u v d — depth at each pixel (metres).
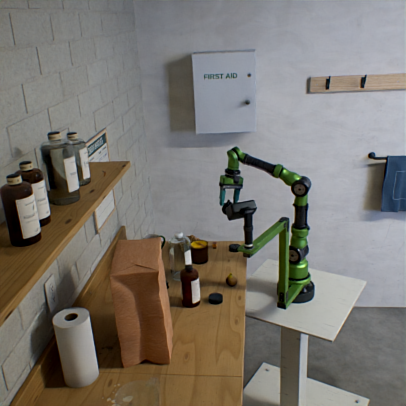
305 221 2.064
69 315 1.524
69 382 1.539
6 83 1.370
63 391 1.529
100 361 1.654
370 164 3.021
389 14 2.694
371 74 2.811
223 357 1.640
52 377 1.592
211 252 2.370
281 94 2.918
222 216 3.259
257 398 2.628
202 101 2.833
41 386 1.525
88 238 2.021
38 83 1.571
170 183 3.209
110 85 2.351
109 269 2.237
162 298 1.560
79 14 1.945
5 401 1.348
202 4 2.776
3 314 0.915
